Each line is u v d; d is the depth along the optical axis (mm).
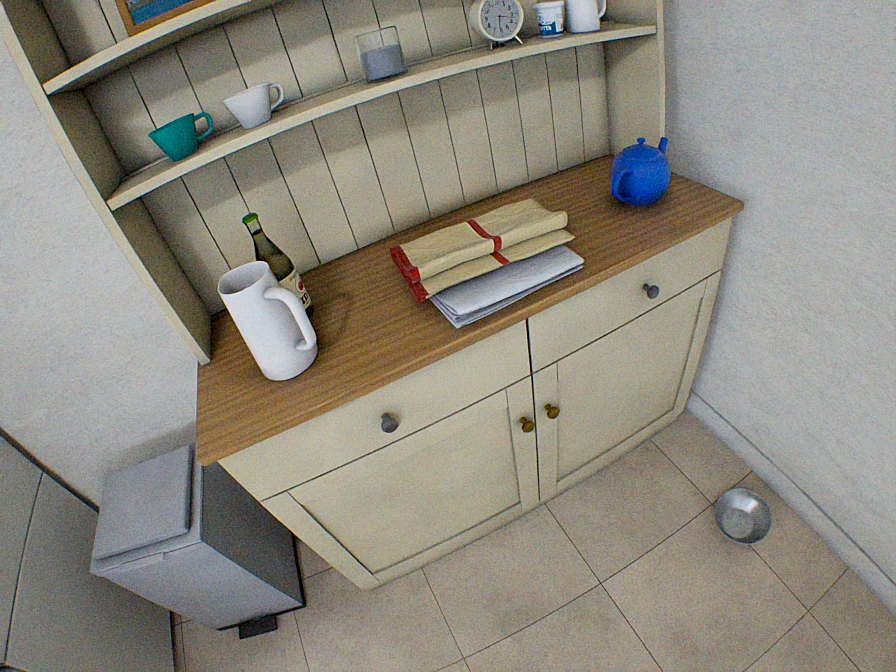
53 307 838
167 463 1018
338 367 739
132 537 857
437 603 1172
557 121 1038
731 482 1186
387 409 775
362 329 803
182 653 1154
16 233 719
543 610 1081
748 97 753
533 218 816
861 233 633
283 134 828
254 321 666
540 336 823
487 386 845
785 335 927
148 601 1173
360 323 818
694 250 875
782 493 1072
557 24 755
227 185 841
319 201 940
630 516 1219
